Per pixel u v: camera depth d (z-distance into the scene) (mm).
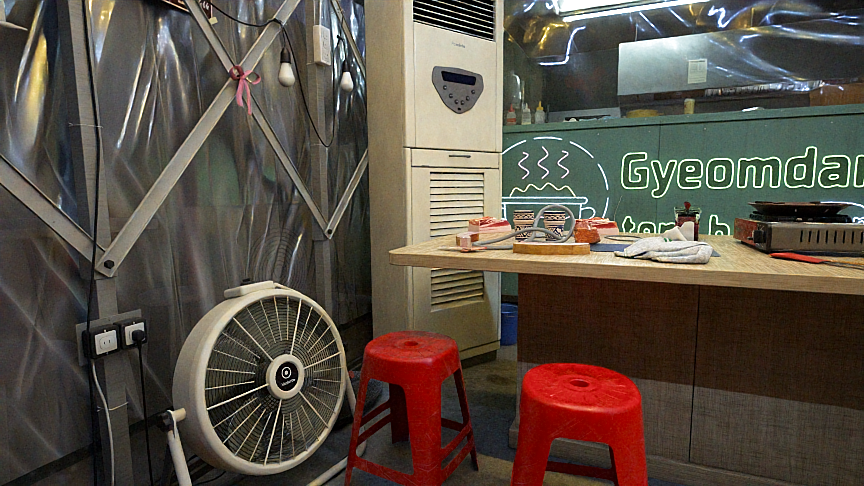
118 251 1250
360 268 3774
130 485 1323
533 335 1639
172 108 2985
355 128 5515
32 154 2303
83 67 1169
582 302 1559
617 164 2668
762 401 1383
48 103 2357
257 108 1701
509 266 1330
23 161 2270
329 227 2113
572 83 5570
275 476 1540
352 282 3784
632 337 1508
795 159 2338
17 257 2264
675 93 5035
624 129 2633
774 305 1344
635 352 1510
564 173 2790
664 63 4419
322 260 2114
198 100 3159
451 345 1454
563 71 5595
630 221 2667
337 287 3745
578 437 1035
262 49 1696
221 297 2543
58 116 2400
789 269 1120
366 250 3759
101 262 1203
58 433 1825
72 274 2489
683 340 1449
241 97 1586
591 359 1568
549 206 1706
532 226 1774
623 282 1500
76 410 1471
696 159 2501
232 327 1294
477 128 2313
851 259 1263
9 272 2237
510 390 2179
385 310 2340
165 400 2104
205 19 1484
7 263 2228
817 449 1342
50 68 2359
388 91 2154
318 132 2043
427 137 2136
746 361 1388
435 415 1339
